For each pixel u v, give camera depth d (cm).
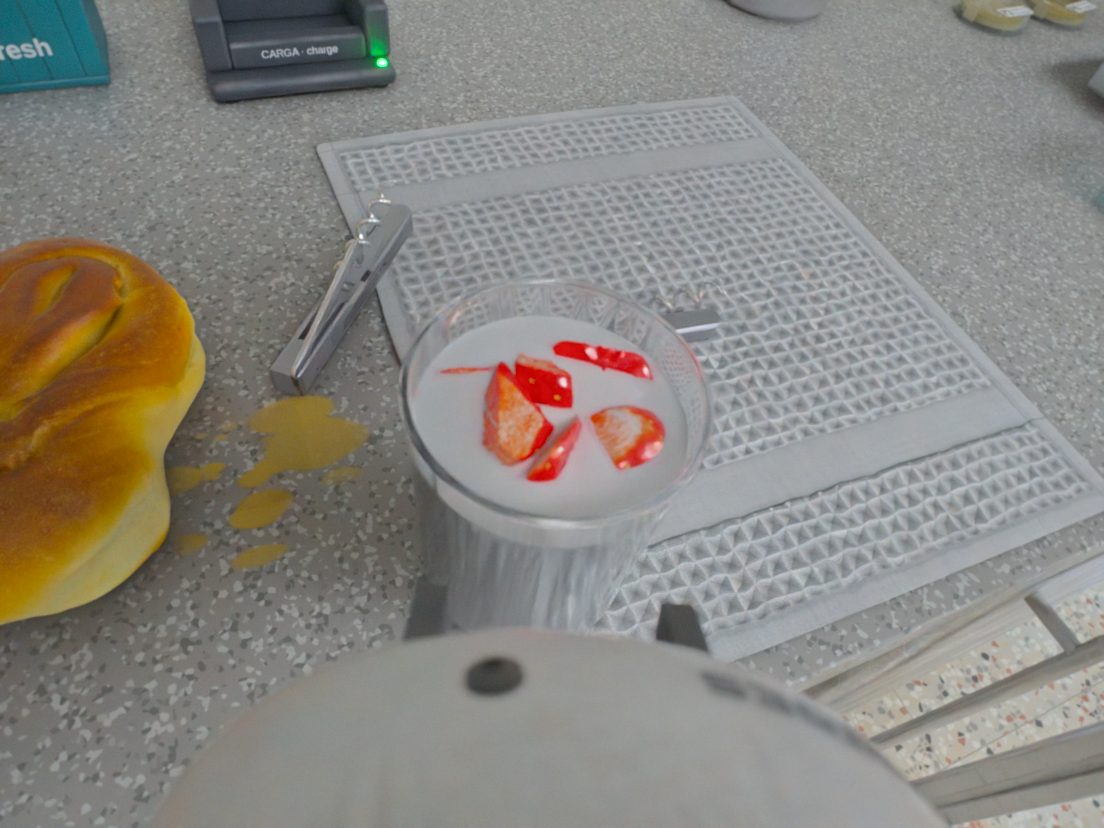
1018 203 44.0
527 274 34.5
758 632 24.8
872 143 46.3
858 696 63.6
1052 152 48.5
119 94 40.2
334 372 29.9
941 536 28.1
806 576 26.3
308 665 22.7
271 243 34.2
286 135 39.6
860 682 48.8
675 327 31.9
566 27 51.2
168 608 23.2
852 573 26.6
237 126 39.6
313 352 28.6
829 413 31.3
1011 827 105.7
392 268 33.7
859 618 25.8
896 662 45.0
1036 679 39.4
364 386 29.6
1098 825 107.2
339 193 36.6
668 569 25.9
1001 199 44.0
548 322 17.6
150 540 23.5
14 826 19.2
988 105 51.6
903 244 39.9
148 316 25.6
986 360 34.5
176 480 26.1
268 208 35.7
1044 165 47.2
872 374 33.1
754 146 43.8
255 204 35.8
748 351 33.0
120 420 23.2
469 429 15.4
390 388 29.7
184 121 39.3
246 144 38.7
